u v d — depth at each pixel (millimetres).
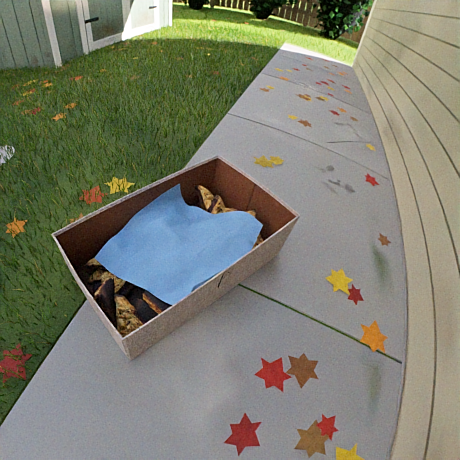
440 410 350
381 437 461
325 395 540
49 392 586
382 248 750
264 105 1278
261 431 517
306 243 770
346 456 454
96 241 715
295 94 1398
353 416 503
